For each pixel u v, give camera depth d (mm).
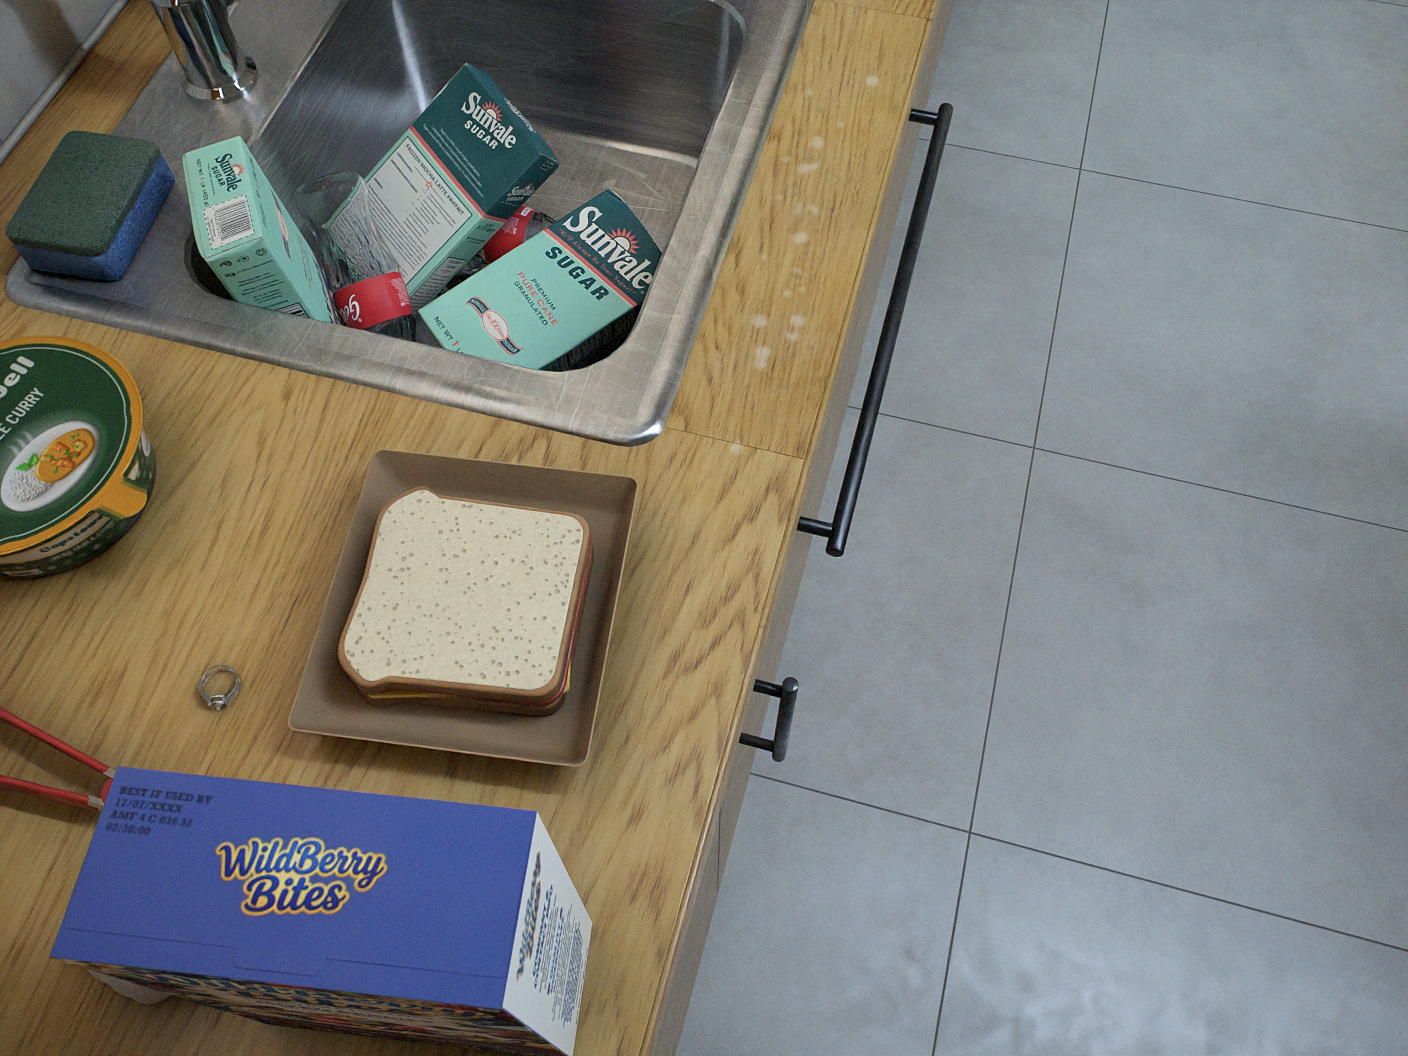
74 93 820
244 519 652
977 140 2051
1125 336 1839
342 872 361
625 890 553
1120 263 1912
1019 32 2189
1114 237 1940
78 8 828
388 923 354
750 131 794
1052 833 1460
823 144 793
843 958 1389
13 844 565
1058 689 1553
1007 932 1402
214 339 709
